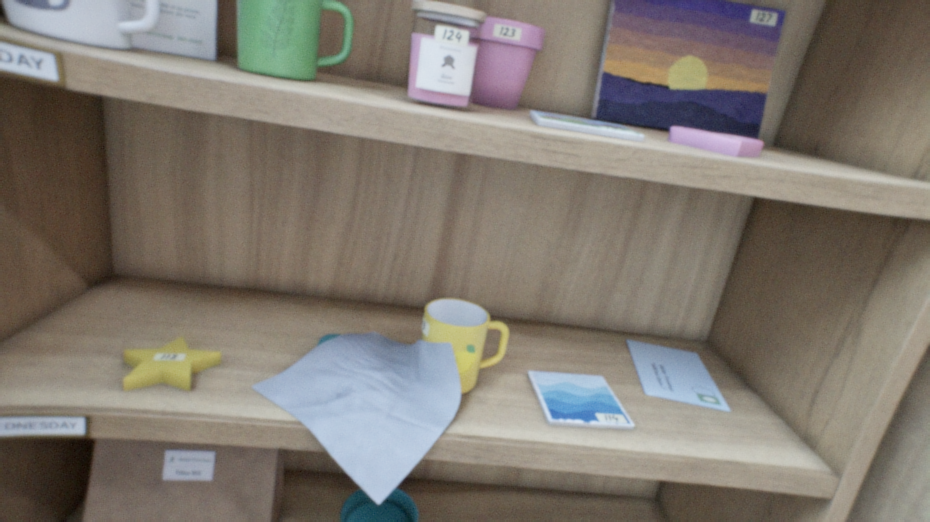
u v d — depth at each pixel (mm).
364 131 493
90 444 869
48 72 460
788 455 690
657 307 944
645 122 781
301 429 591
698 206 888
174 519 770
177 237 842
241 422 583
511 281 907
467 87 558
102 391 596
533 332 890
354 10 756
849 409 663
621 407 713
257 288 878
